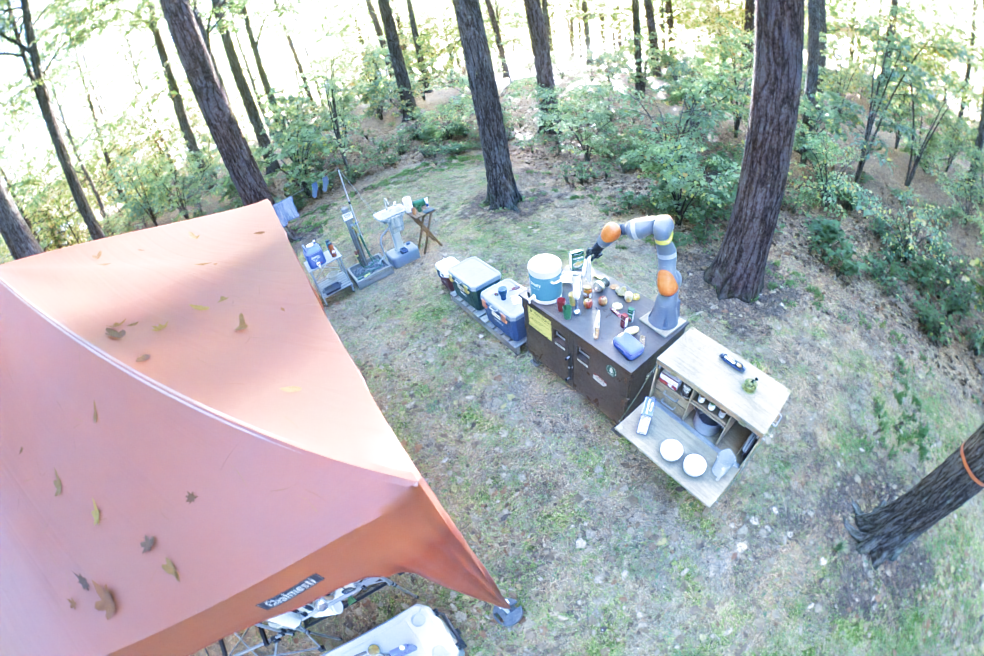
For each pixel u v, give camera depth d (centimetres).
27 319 73.9
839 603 149.0
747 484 243.7
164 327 107.3
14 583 39.1
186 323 115.6
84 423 72.1
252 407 86.6
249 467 75.7
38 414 68.2
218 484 73.0
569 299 302.0
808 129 588.3
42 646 32.3
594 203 631.9
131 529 63.4
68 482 64.3
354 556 75.7
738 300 397.9
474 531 264.0
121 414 75.2
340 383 101.3
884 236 389.4
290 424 85.0
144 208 1168.0
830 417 260.3
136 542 61.9
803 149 647.8
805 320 352.8
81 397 74.0
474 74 503.5
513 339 391.4
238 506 71.1
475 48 472.0
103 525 61.9
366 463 79.5
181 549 63.5
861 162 520.0
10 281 76.2
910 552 143.9
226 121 529.6
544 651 190.3
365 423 89.8
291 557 65.6
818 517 203.0
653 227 226.4
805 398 283.0
